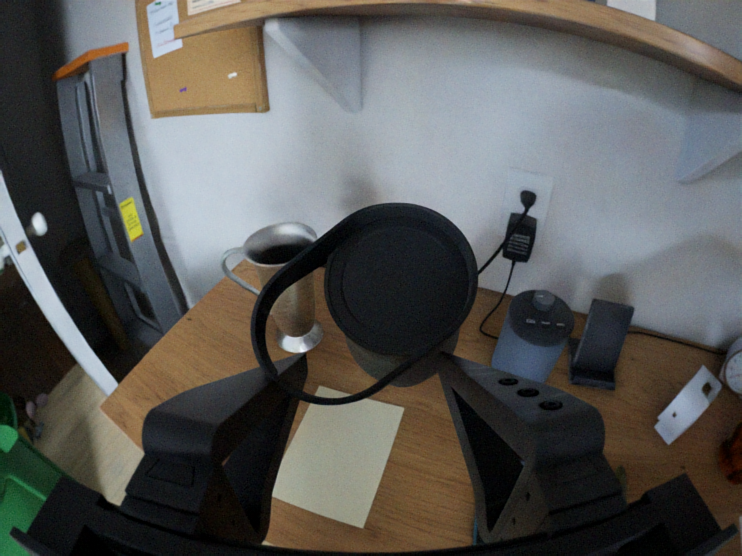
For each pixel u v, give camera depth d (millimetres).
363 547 289
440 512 318
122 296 1107
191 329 536
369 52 452
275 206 703
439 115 472
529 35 352
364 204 615
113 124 643
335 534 301
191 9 478
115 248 1016
